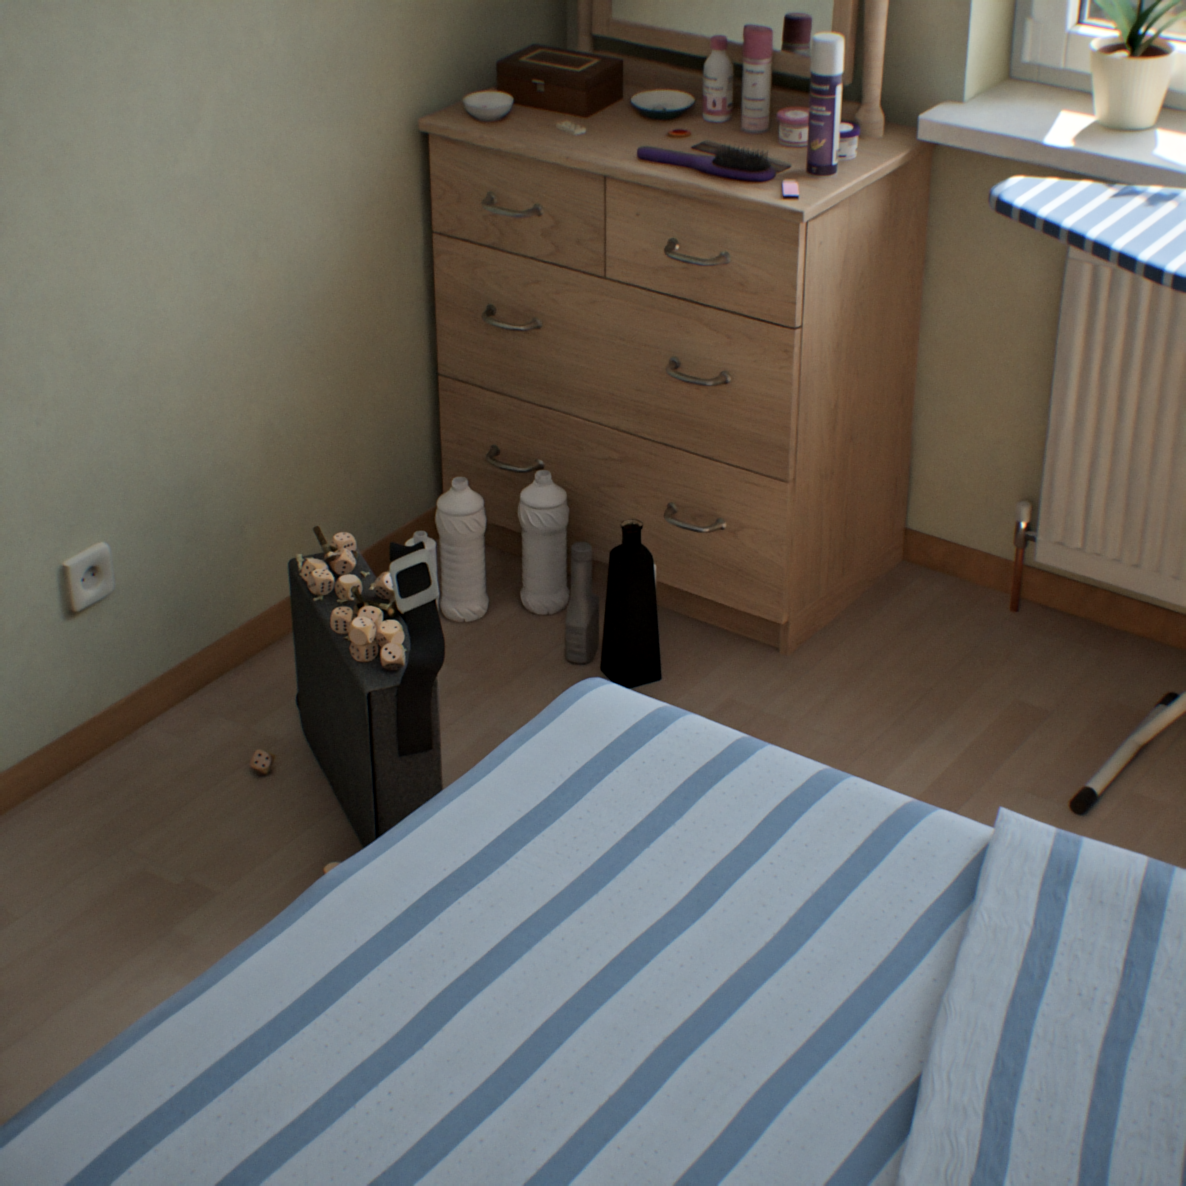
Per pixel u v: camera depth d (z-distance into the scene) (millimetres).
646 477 3778
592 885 2375
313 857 3307
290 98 3496
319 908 2328
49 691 3433
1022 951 2217
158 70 3250
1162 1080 2068
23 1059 2935
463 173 3742
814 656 3782
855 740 3564
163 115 3283
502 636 3843
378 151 3708
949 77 3632
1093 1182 1957
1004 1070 2072
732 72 3683
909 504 4025
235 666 3762
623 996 2221
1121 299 3500
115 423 3384
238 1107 2089
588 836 2450
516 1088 2109
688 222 3509
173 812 3406
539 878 2386
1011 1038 2110
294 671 3750
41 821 3388
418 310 3920
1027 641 3820
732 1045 2159
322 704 3378
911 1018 2191
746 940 2295
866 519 3885
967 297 3779
